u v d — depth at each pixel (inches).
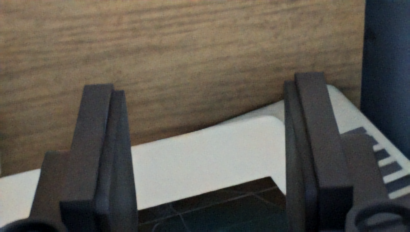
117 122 6.25
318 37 15.24
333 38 15.35
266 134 10.76
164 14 14.03
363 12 15.31
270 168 10.19
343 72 15.78
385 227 5.24
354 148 6.28
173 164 10.34
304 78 6.53
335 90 15.41
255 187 9.88
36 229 5.42
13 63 13.55
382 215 5.27
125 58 14.16
